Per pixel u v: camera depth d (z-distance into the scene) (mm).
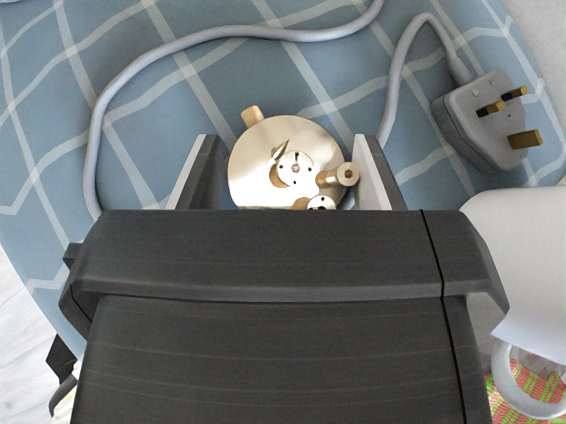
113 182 161
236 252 76
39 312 946
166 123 164
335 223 82
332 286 70
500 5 187
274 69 169
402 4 177
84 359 59
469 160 180
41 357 946
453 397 54
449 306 68
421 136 179
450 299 69
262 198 150
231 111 167
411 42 165
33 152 154
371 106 176
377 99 176
